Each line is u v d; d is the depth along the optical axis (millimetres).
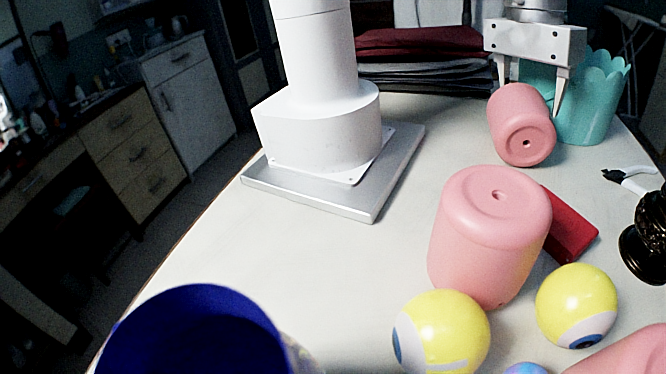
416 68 478
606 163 300
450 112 442
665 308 144
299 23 232
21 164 684
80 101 1006
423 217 280
